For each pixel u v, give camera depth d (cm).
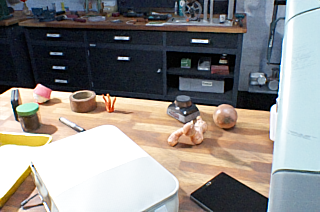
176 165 77.4
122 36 251.3
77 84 284.8
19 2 347.8
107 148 65.5
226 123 89.7
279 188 14.9
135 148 66.5
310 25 16.9
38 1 340.6
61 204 51.9
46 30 268.7
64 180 56.7
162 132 92.3
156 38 243.9
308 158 14.4
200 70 259.8
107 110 105.2
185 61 264.2
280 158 15.5
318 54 15.9
